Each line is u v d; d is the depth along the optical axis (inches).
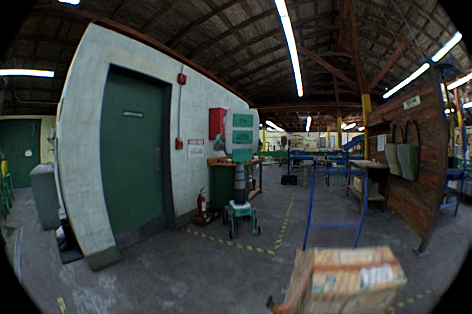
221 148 78.65
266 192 155.41
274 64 214.47
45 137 94.84
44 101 80.28
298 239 68.19
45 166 54.26
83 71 31.83
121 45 43.60
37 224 31.47
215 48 161.23
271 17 126.75
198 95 95.96
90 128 38.68
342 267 17.28
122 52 45.03
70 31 46.34
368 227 63.16
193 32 125.71
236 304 32.46
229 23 125.18
